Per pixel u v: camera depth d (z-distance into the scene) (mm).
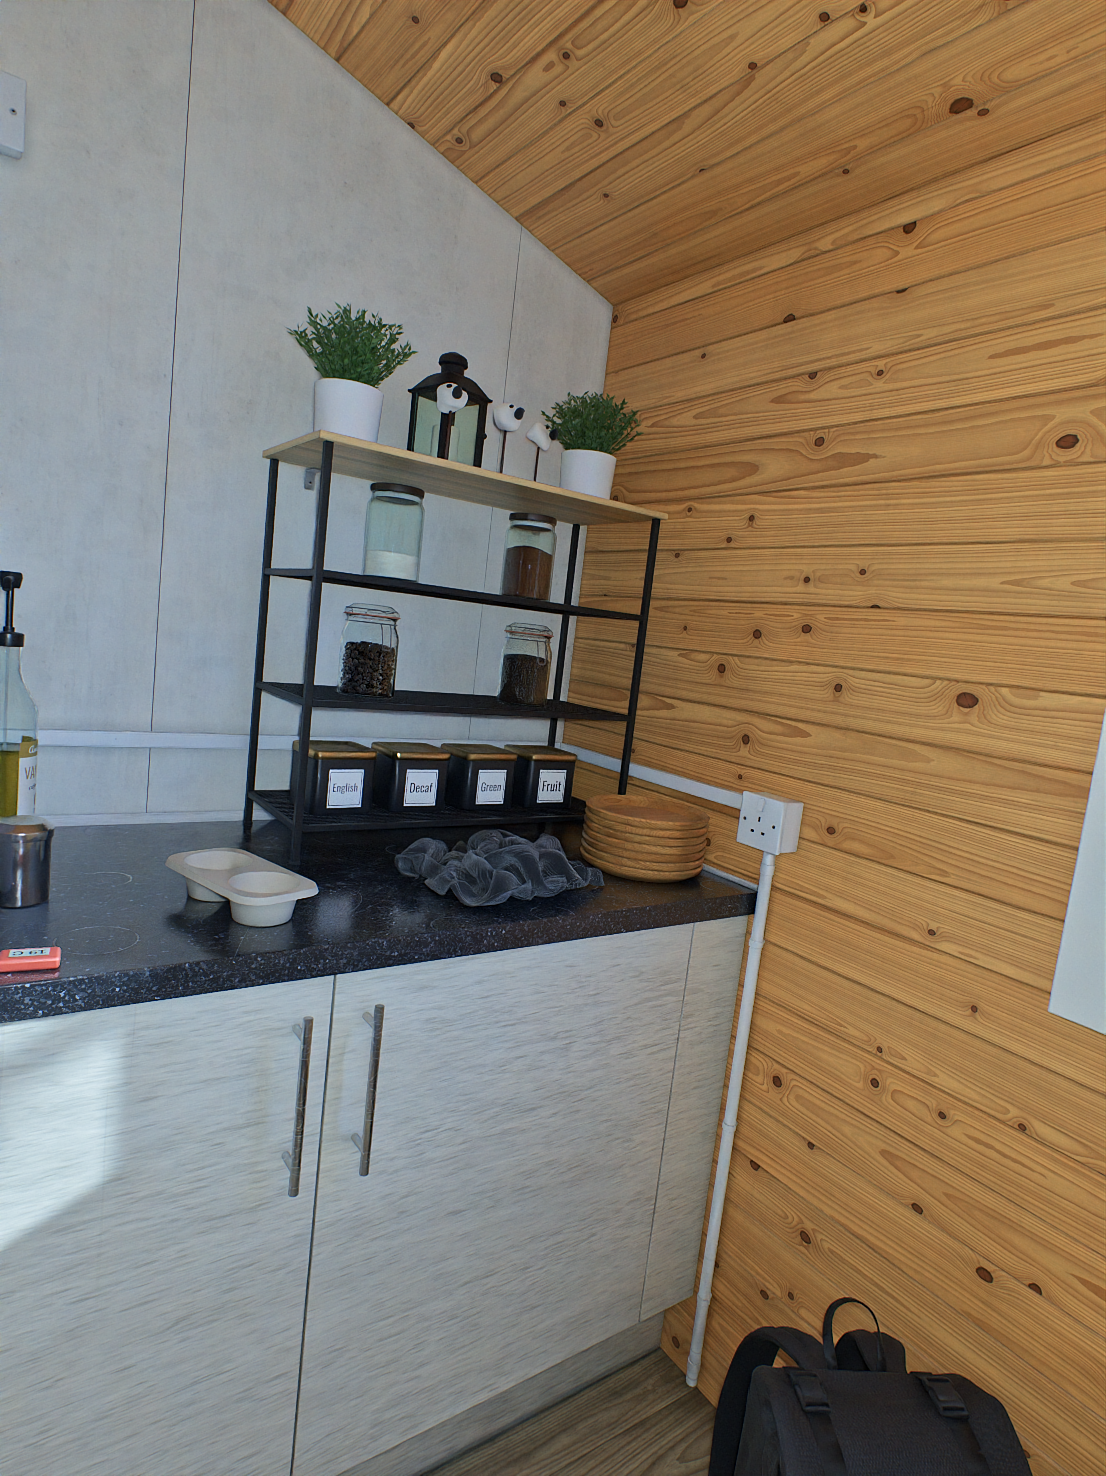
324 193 1412
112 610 1332
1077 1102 1018
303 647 1515
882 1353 1023
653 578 1653
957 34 994
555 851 1280
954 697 1154
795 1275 1342
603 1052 1290
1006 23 963
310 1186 1037
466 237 1567
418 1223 1141
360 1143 1042
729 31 1093
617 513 1557
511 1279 1256
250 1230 1001
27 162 1182
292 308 1413
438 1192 1152
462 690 1716
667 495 1627
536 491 1419
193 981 895
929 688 1184
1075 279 1043
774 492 1418
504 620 1746
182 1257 958
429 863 1266
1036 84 1017
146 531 1341
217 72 1296
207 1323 988
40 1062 841
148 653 1372
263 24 1321
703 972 1393
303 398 1446
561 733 1878
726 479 1504
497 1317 1252
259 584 1454
